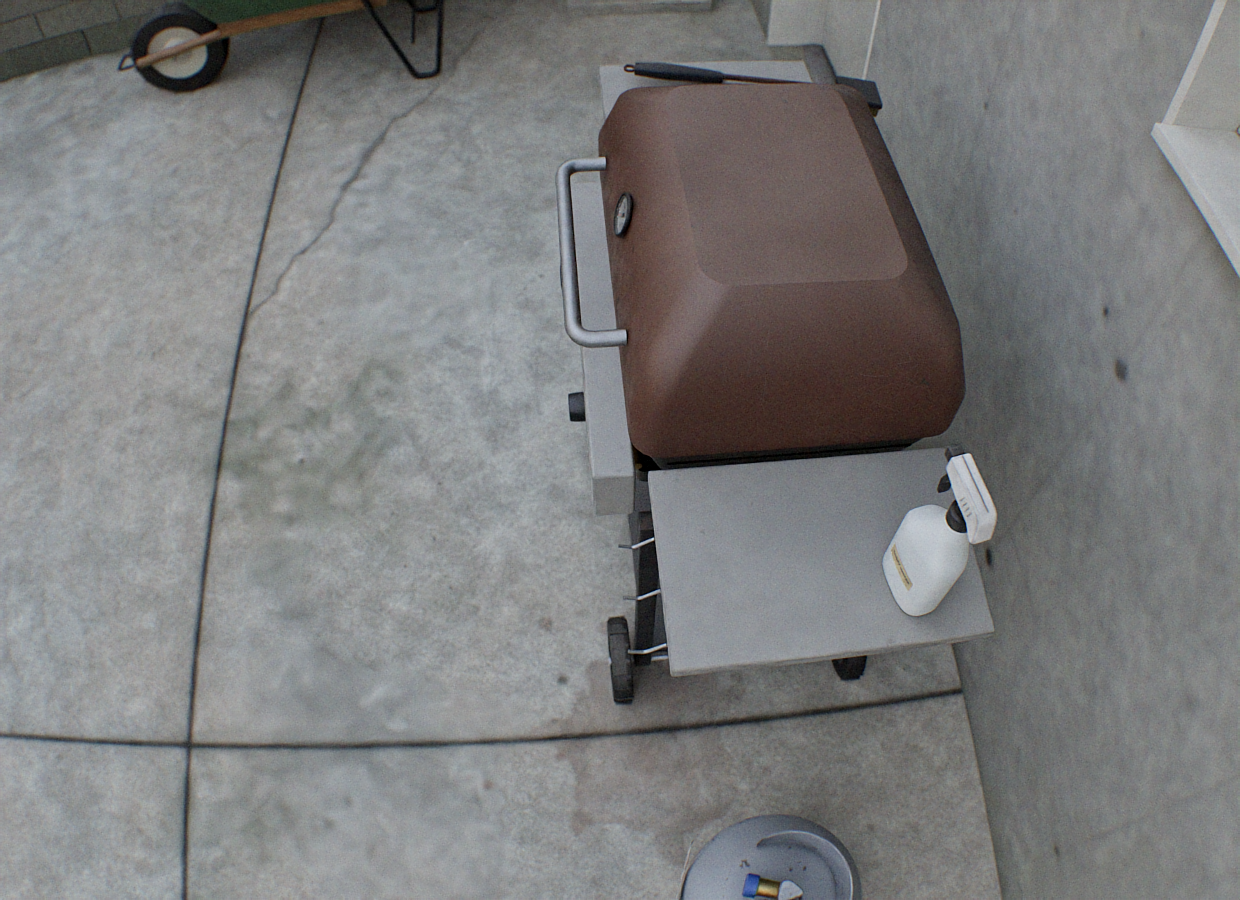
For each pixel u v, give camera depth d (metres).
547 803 1.774
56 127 3.040
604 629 1.982
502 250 2.585
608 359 1.331
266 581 2.033
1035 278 1.457
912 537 0.989
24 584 2.005
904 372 1.098
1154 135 1.005
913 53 1.850
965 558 0.962
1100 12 1.109
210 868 1.665
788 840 1.401
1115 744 1.243
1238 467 0.948
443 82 3.041
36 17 3.074
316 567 2.055
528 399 2.307
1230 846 0.919
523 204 2.688
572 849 1.722
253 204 2.720
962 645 1.888
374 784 1.786
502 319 2.447
